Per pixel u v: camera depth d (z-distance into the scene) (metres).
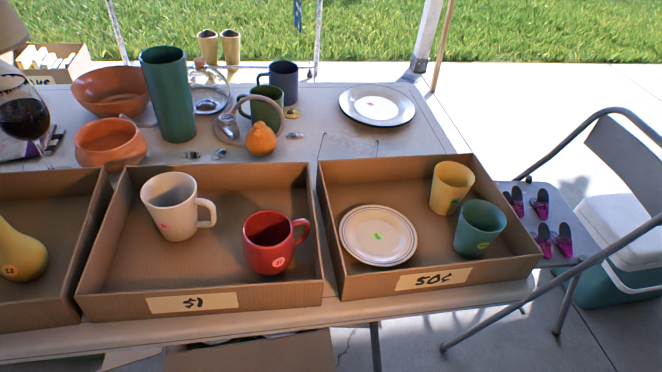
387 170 0.847
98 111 0.892
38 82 2.126
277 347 1.049
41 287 0.614
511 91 2.827
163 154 0.880
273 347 1.048
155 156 0.873
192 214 0.676
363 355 1.331
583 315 1.519
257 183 0.807
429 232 0.771
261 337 1.280
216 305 0.596
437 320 1.451
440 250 0.740
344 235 0.730
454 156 0.856
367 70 2.868
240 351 1.031
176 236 0.688
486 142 2.325
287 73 1.079
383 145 0.977
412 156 0.833
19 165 0.815
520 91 2.840
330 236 0.703
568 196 2.031
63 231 0.696
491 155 2.235
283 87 1.023
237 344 1.043
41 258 0.609
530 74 3.065
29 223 0.702
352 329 1.396
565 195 2.035
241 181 0.798
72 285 0.569
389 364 1.317
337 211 0.791
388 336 1.389
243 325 0.608
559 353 1.396
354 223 0.759
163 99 0.826
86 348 0.573
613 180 2.165
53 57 2.220
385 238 0.744
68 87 1.045
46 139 0.860
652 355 1.420
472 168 0.866
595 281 1.453
